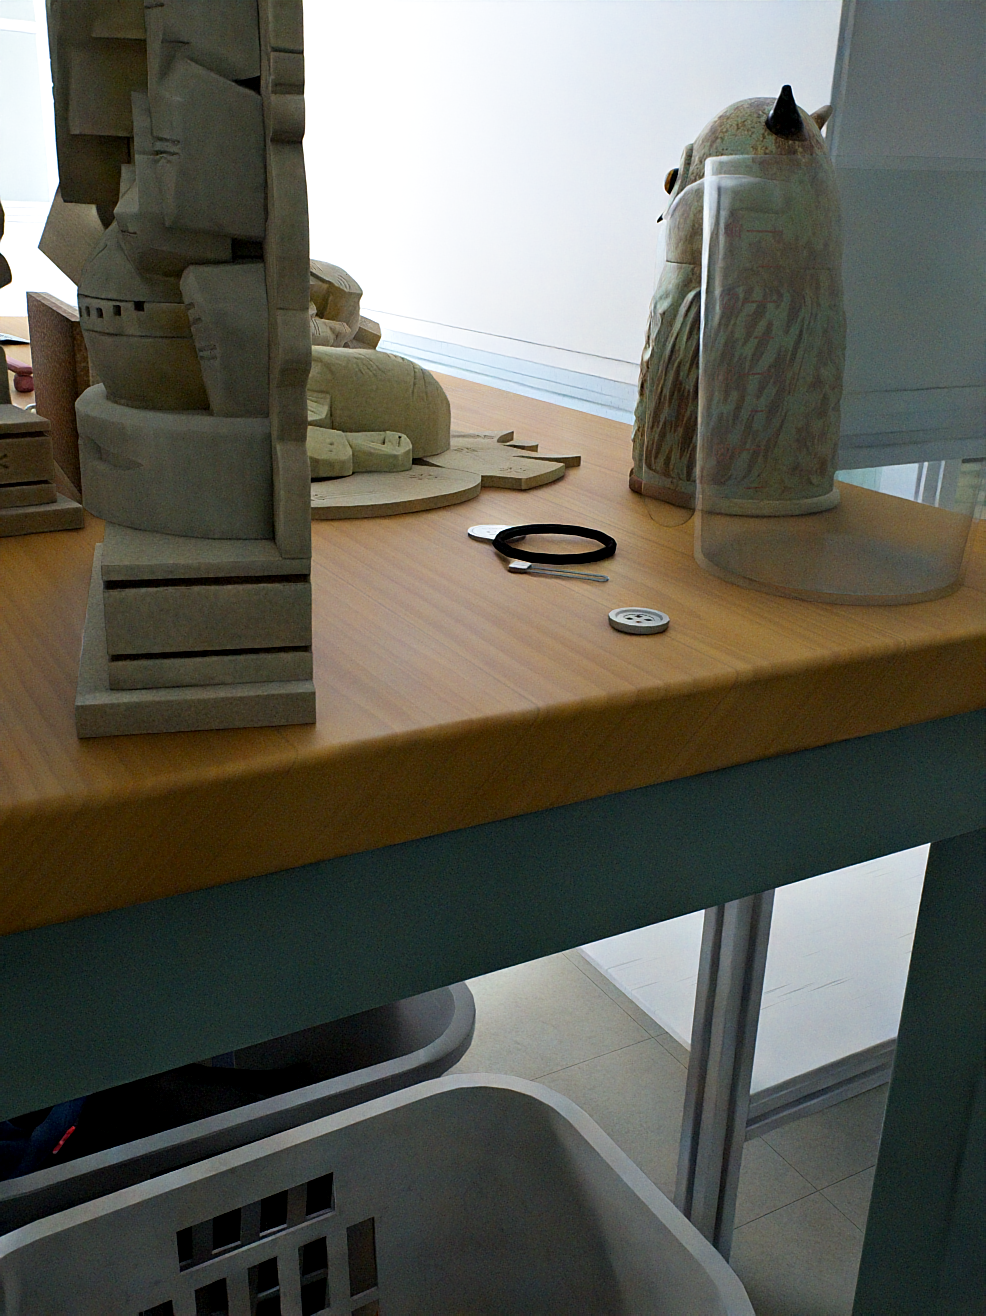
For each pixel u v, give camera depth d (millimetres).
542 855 393
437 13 1309
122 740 311
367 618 408
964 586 471
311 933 358
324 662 368
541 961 1819
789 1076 1236
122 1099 1053
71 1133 1084
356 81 1488
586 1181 859
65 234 803
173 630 314
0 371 517
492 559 482
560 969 1802
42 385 606
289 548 315
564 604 431
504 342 1297
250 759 303
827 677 392
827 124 882
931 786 482
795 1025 1314
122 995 334
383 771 319
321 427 599
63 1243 772
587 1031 1669
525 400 883
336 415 616
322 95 1573
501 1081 912
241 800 301
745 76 943
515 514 555
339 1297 886
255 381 322
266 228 308
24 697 334
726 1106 1192
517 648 386
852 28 860
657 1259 797
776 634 408
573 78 1125
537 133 1184
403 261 1450
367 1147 875
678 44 1001
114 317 329
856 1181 1432
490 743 334
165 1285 813
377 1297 903
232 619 317
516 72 1200
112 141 331
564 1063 1605
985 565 501
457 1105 906
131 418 329
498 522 539
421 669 366
